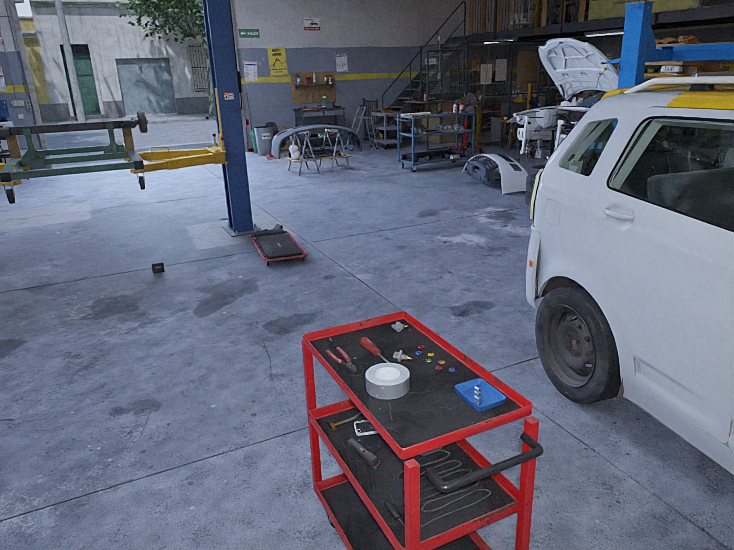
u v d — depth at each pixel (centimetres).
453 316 411.3
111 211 765.3
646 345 246.0
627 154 256.6
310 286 477.0
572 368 300.4
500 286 464.4
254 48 1263.7
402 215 698.0
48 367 356.3
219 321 414.9
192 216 724.9
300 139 1371.9
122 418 300.7
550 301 306.7
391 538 155.5
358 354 191.6
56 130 541.1
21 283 504.8
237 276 505.7
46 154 612.5
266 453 269.6
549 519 225.4
